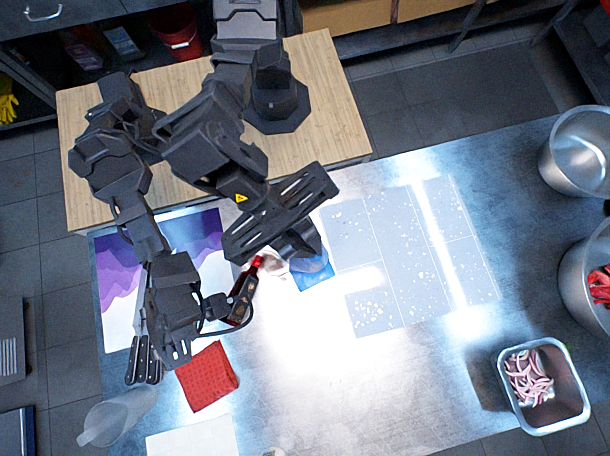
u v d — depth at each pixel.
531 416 0.597
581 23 1.647
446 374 0.643
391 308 0.674
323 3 1.694
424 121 1.740
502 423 0.620
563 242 0.708
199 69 0.858
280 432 0.620
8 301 1.393
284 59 0.655
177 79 0.851
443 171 0.753
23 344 1.411
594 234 0.593
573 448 1.344
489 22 1.663
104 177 0.485
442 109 1.756
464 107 1.758
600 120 0.715
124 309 0.681
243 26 0.406
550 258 0.699
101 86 0.785
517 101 1.764
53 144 1.730
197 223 0.727
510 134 0.775
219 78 0.275
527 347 0.593
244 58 0.347
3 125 1.536
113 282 0.696
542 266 0.695
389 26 1.656
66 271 1.556
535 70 1.813
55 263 1.567
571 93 1.773
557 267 0.694
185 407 0.633
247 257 0.317
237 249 0.305
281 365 0.651
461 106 1.760
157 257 0.426
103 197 0.473
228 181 0.248
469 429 0.618
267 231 0.292
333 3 1.693
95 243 0.718
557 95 1.771
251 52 0.369
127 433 0.623
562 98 1.765
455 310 0.671
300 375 0.646
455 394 0.634
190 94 0.839
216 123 0.222
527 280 0.688
